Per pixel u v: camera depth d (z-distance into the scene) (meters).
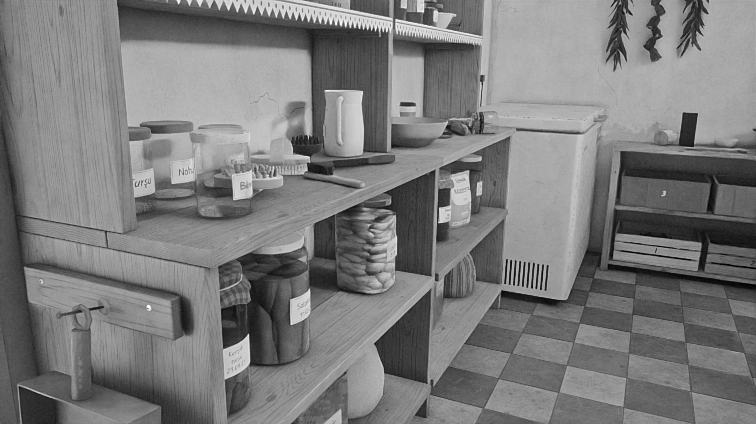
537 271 2.571
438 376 1.792
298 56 1.598
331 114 1.520
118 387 0.898
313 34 1.622
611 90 3.177
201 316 0.787
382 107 1.598
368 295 1.501
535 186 2.494
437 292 2.084
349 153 1.535
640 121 3.149
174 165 1.009
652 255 3.005
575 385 1.956
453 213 2.128
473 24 2.341
